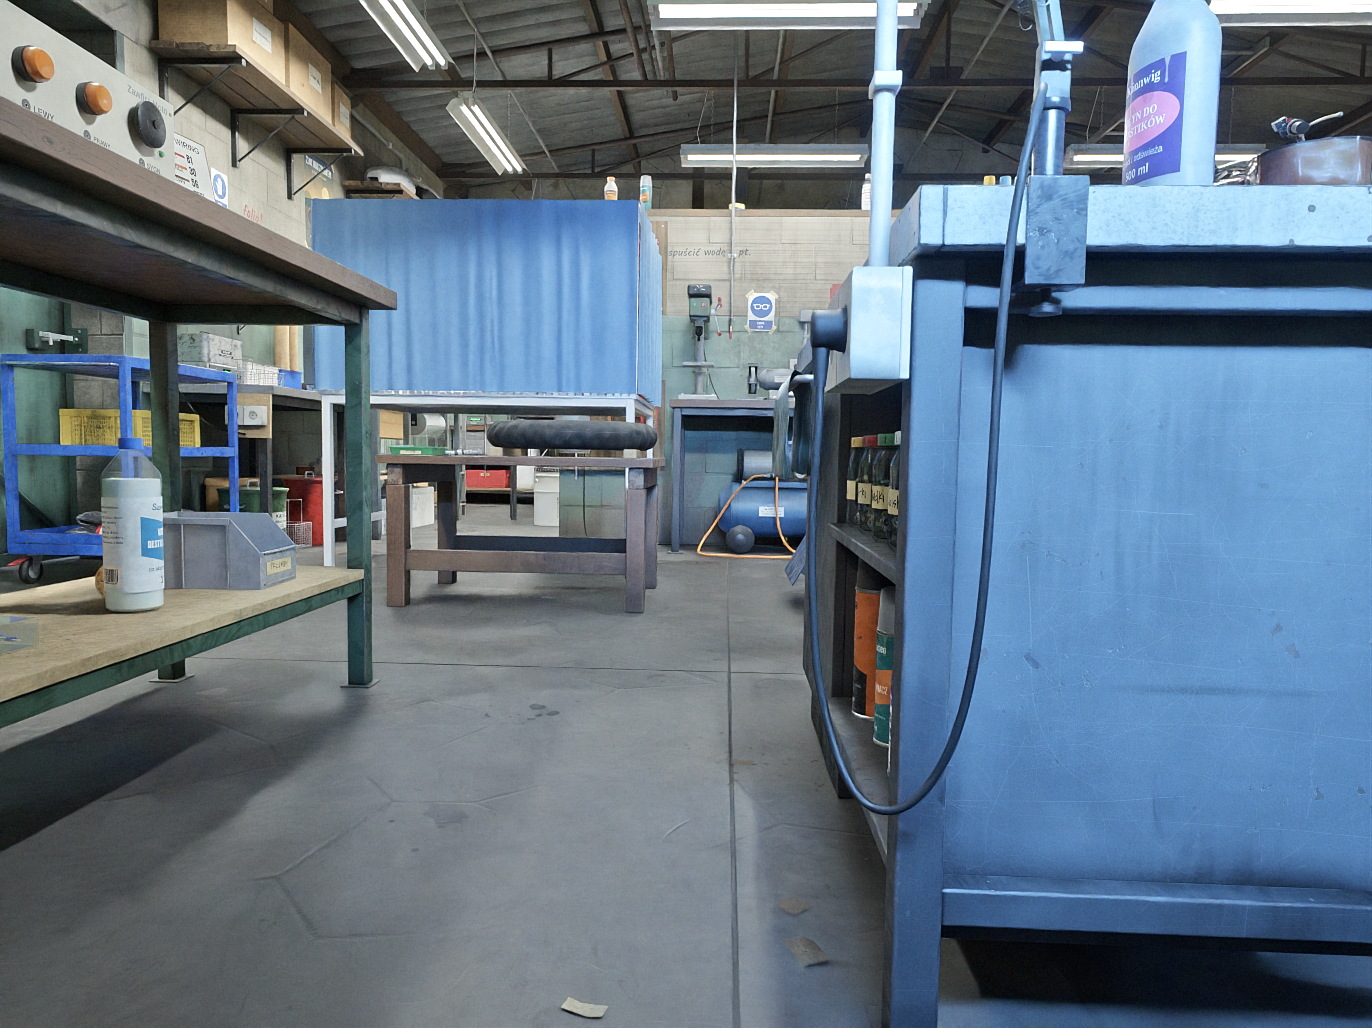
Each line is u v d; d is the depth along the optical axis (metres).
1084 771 0.758
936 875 0.728
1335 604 0.739
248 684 1.944
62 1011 0.814
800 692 1.950
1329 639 0.741
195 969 0.882
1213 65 0.684
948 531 0.708
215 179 4.603
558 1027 0.802
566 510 5.185
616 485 5.160
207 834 1.189
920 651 0.716
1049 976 0.894
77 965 0.886
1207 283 0.691
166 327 1.904
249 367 4.395
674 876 1.091
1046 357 0.735
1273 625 0.742
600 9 6.012
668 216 5.039
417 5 5.652
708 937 0.955
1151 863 0.761
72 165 0.978
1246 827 0.755
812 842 1.194
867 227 4.990
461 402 3.646
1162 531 0.741
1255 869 0.757
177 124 4.286
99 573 1.431
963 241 0.663
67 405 3.992
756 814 1.284
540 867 1.109
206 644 1.344
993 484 0.642
